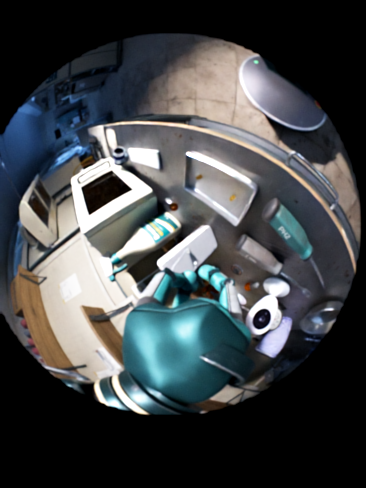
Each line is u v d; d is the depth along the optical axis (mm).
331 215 50
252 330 119
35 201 535
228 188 177
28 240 613
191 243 248
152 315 55
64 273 618
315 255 81
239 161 138
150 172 353
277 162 104
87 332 400
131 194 348
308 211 81
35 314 254
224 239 257
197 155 176
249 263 223
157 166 294
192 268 251
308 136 227
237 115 579
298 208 94
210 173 188
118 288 606
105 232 325
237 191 166
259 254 160
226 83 396
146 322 50
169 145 225
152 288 87
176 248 243
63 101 2275
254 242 174
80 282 600
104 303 541
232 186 168
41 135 2818
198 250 257
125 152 397
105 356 246
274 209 103
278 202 103
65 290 541
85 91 1121
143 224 390
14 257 668
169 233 364
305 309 94
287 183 95
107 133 450
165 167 282
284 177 95
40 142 2844
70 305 487
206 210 256
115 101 1488
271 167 104
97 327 327
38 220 524
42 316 311
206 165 185
